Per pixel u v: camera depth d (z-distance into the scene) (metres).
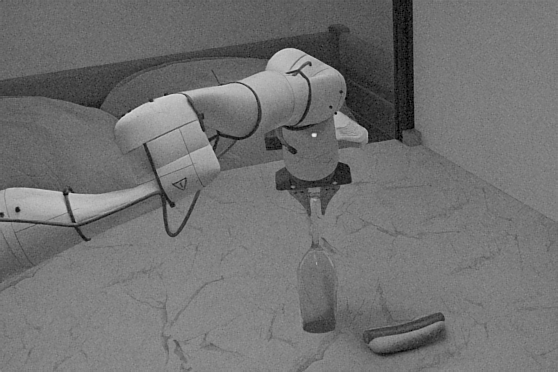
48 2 4.049
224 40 4.271
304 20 4.344
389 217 2.747
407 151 3.073
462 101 2.922
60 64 4.113
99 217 1.689
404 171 2.966
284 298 2.445
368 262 2.564
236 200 2.860
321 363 2.230
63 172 3.768
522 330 2.303
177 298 2.463
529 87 2.693
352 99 4.311
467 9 2.843
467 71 2.884
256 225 2.739
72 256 2.644
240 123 1.833
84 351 2.301
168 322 2.381
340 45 4.309
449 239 2.641
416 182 2.907
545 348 2.244
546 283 2.456
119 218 1.709
